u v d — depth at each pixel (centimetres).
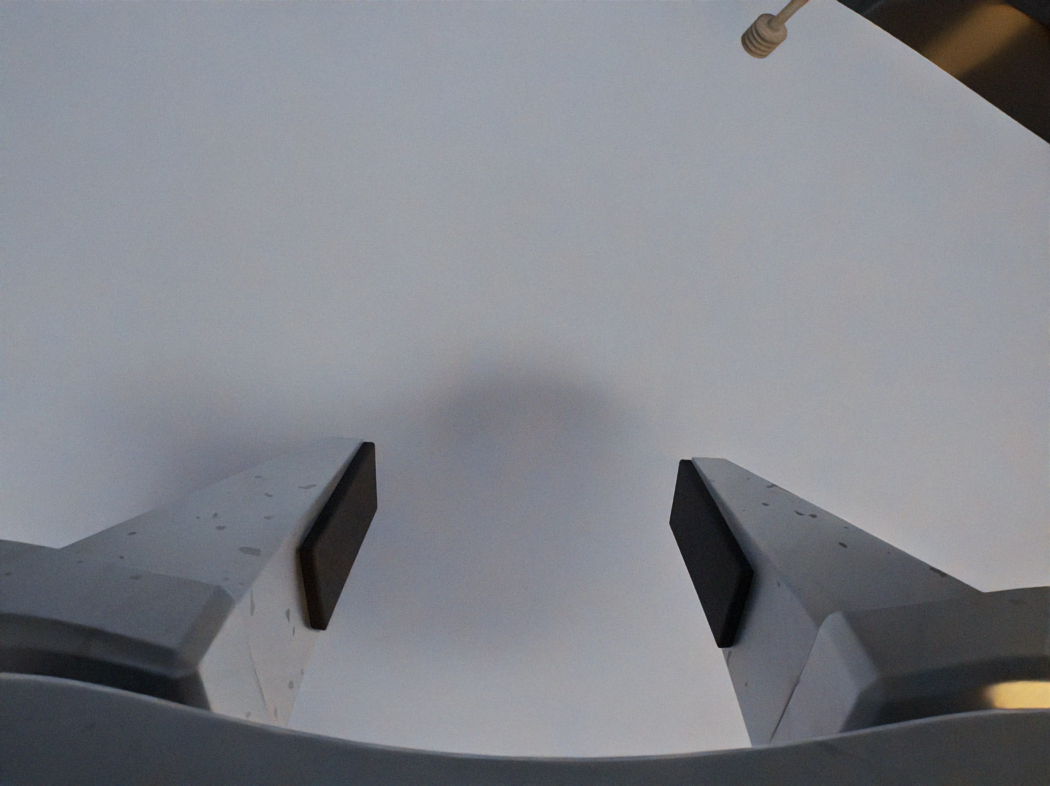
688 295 32.0
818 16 32.7
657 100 31.5
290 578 6.2
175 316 28.7
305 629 6.6
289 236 29.4
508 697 31.5
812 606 5.3
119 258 28.1
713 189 32.0
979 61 41.7
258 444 29.5
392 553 30.5
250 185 29.0
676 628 32.5
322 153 29.5
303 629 6.5
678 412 32.1
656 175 31.6
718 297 32.2
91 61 27.3
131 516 28.6
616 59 31.2
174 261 28.6
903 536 34.3
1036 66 39.7
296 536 6.4
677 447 32.2
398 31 29.7
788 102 32.5
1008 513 35.7
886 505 34.0
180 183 28.5
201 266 28.8
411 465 30.5
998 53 40.0
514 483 31.2
